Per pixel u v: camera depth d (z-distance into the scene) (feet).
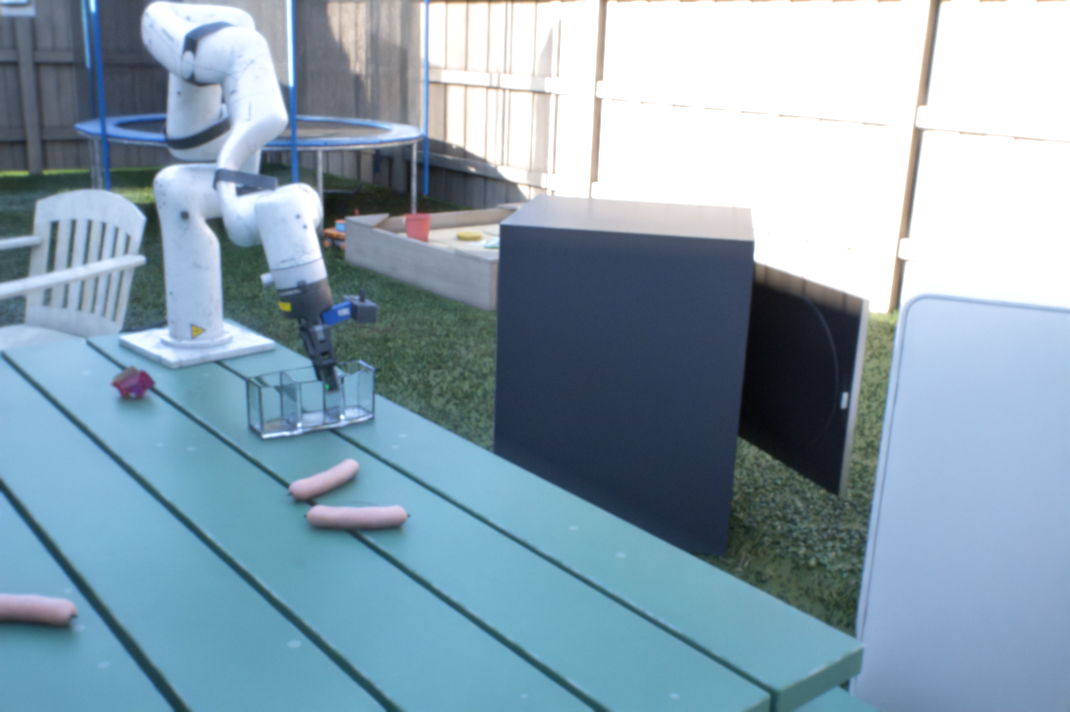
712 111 20.648
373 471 4.704
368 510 4.127
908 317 6.335
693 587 3.803
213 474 4.606
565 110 23.909
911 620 6.800
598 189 23.187
